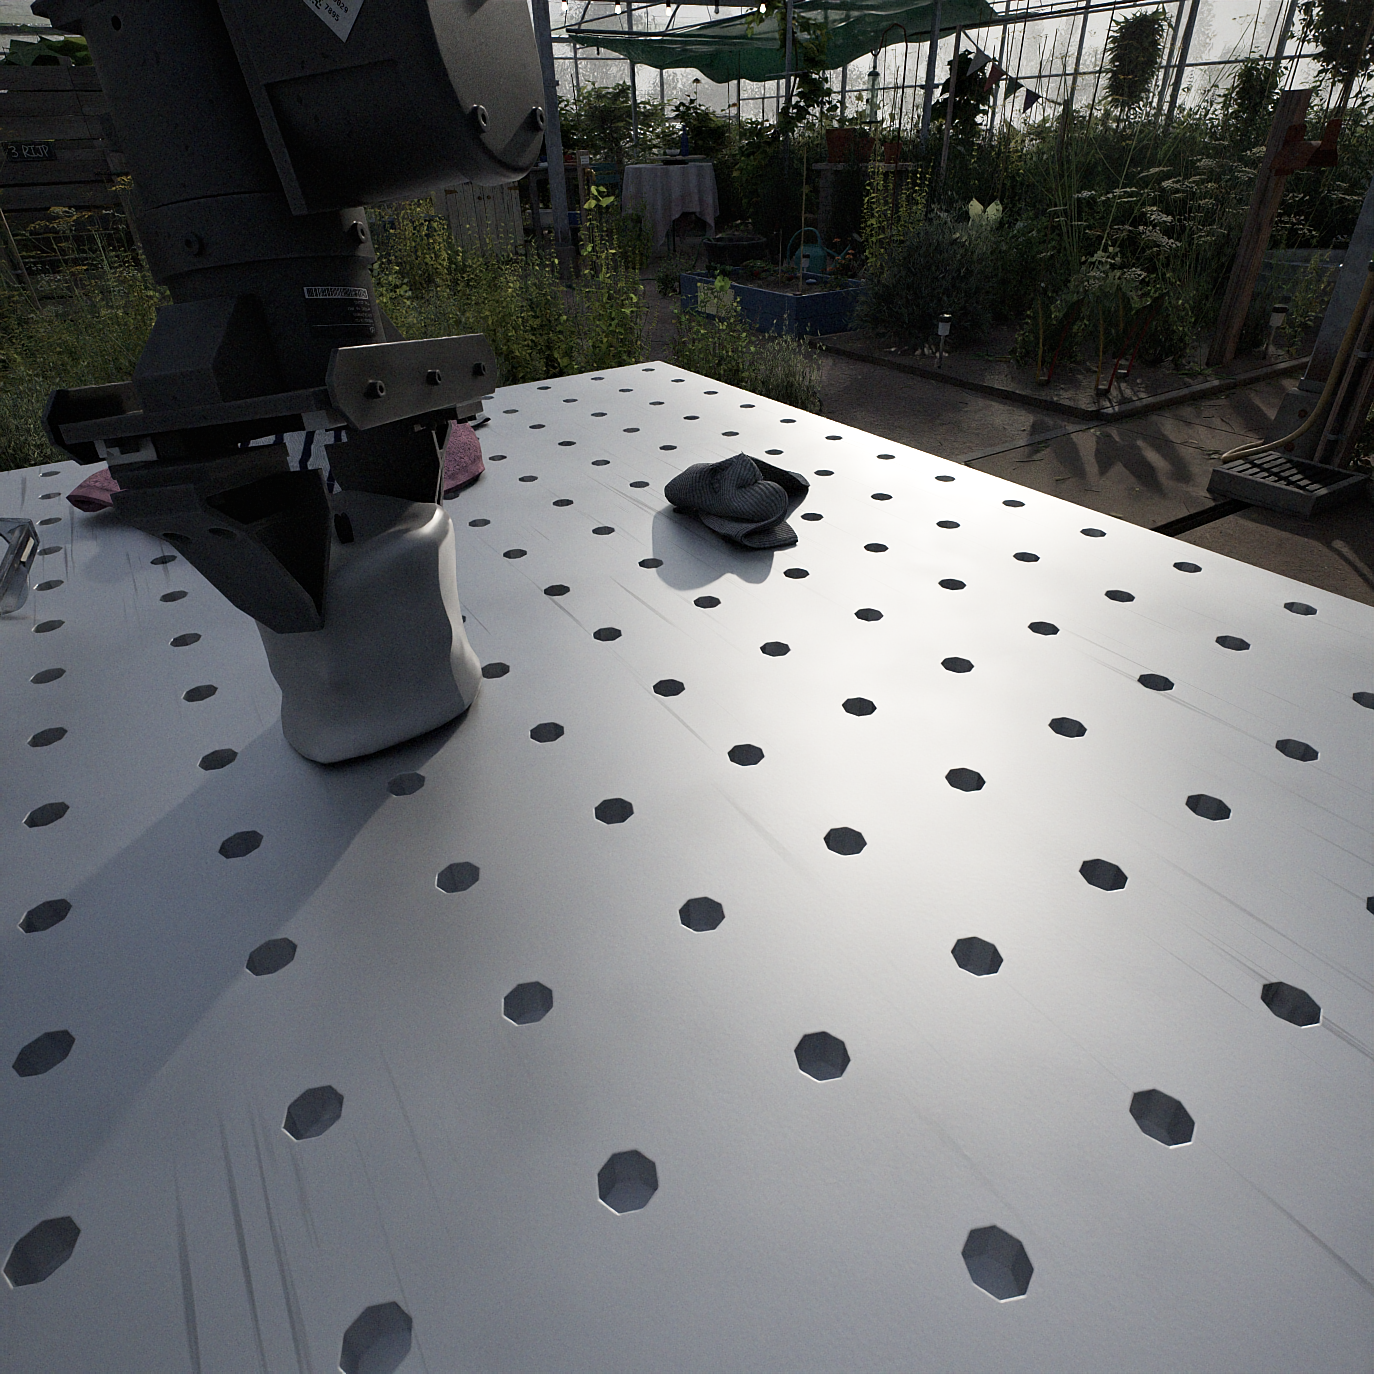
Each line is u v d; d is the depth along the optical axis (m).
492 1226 0.169
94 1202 0.175
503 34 0.224
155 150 0.227
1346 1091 0.187
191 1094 0.194
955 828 0.260
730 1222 0.168
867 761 0.289
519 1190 0.175
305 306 0.245
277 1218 0.171
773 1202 0.171
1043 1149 0.179
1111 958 0.219
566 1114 0.188
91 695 0.338
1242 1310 0.154
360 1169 0.179
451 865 0.254
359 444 0.319
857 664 0.341
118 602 0.407
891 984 0.214
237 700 0.332
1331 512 2.644
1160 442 3.258
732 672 0.339
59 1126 0.189
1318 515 2.623
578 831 0.264
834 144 7.740
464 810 0.274
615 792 0.279
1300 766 0.280
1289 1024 0.201
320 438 0.515
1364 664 0.331
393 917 0.237
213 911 0.241
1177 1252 0.162
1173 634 0.354
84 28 0.224
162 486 0.215
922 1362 0.148
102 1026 0.210
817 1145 0.181
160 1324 0.156
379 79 0.204
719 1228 0.167
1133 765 0.283
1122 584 0.393
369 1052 0.202
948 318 4.020
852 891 0.240
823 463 0.545
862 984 0.214
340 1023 0.209
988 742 0.296
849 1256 0.163
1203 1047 0.197
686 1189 0.174
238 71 0.223
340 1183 0.177
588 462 0.560
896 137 7.252
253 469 0.232
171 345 0.226
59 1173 0.180
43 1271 0.175
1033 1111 0.185
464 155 0.215
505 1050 0.201
